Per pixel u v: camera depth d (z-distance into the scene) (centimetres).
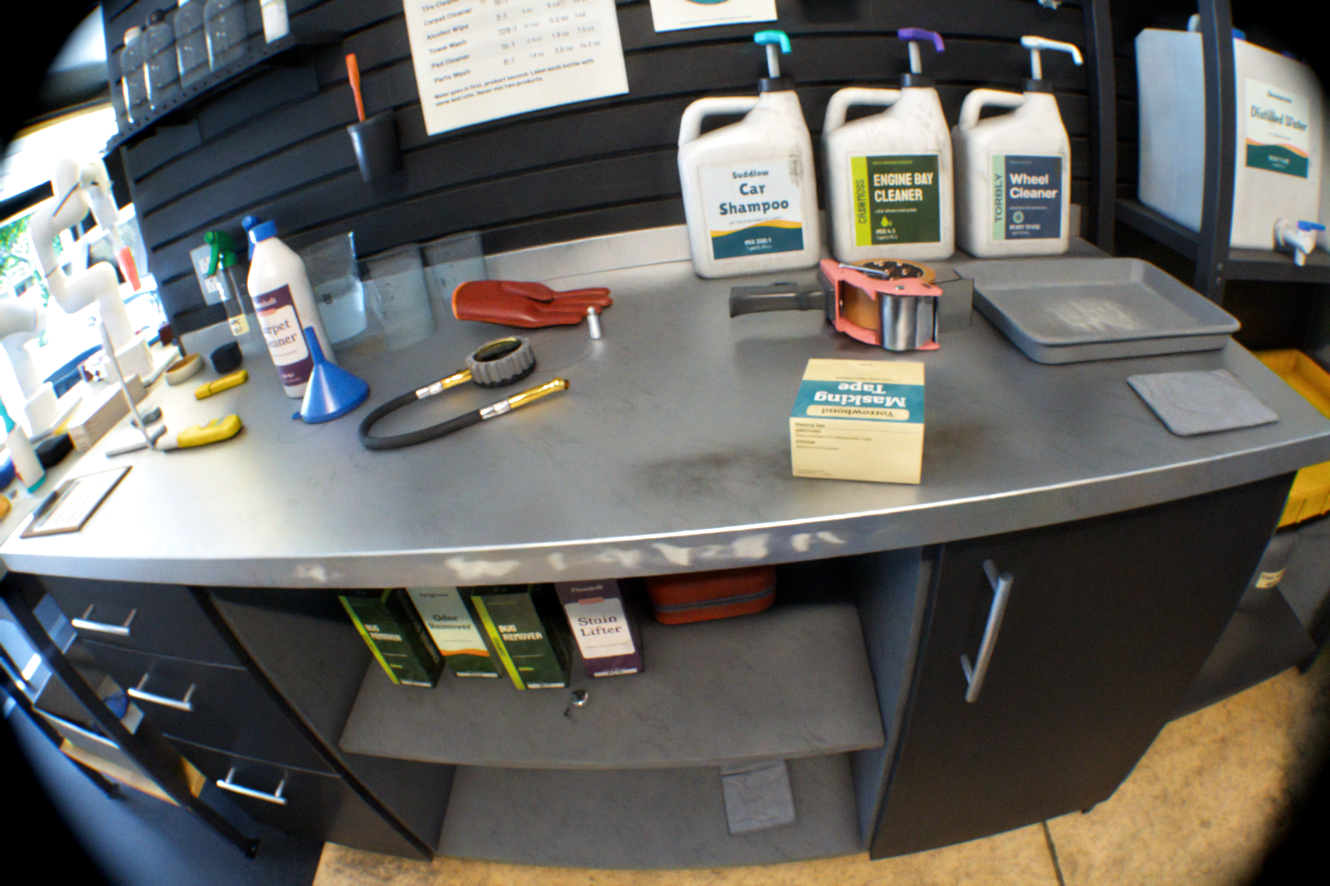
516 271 97.9
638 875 99.2
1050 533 49.1
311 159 88.0
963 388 54.7
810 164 78.9
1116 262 71.0
